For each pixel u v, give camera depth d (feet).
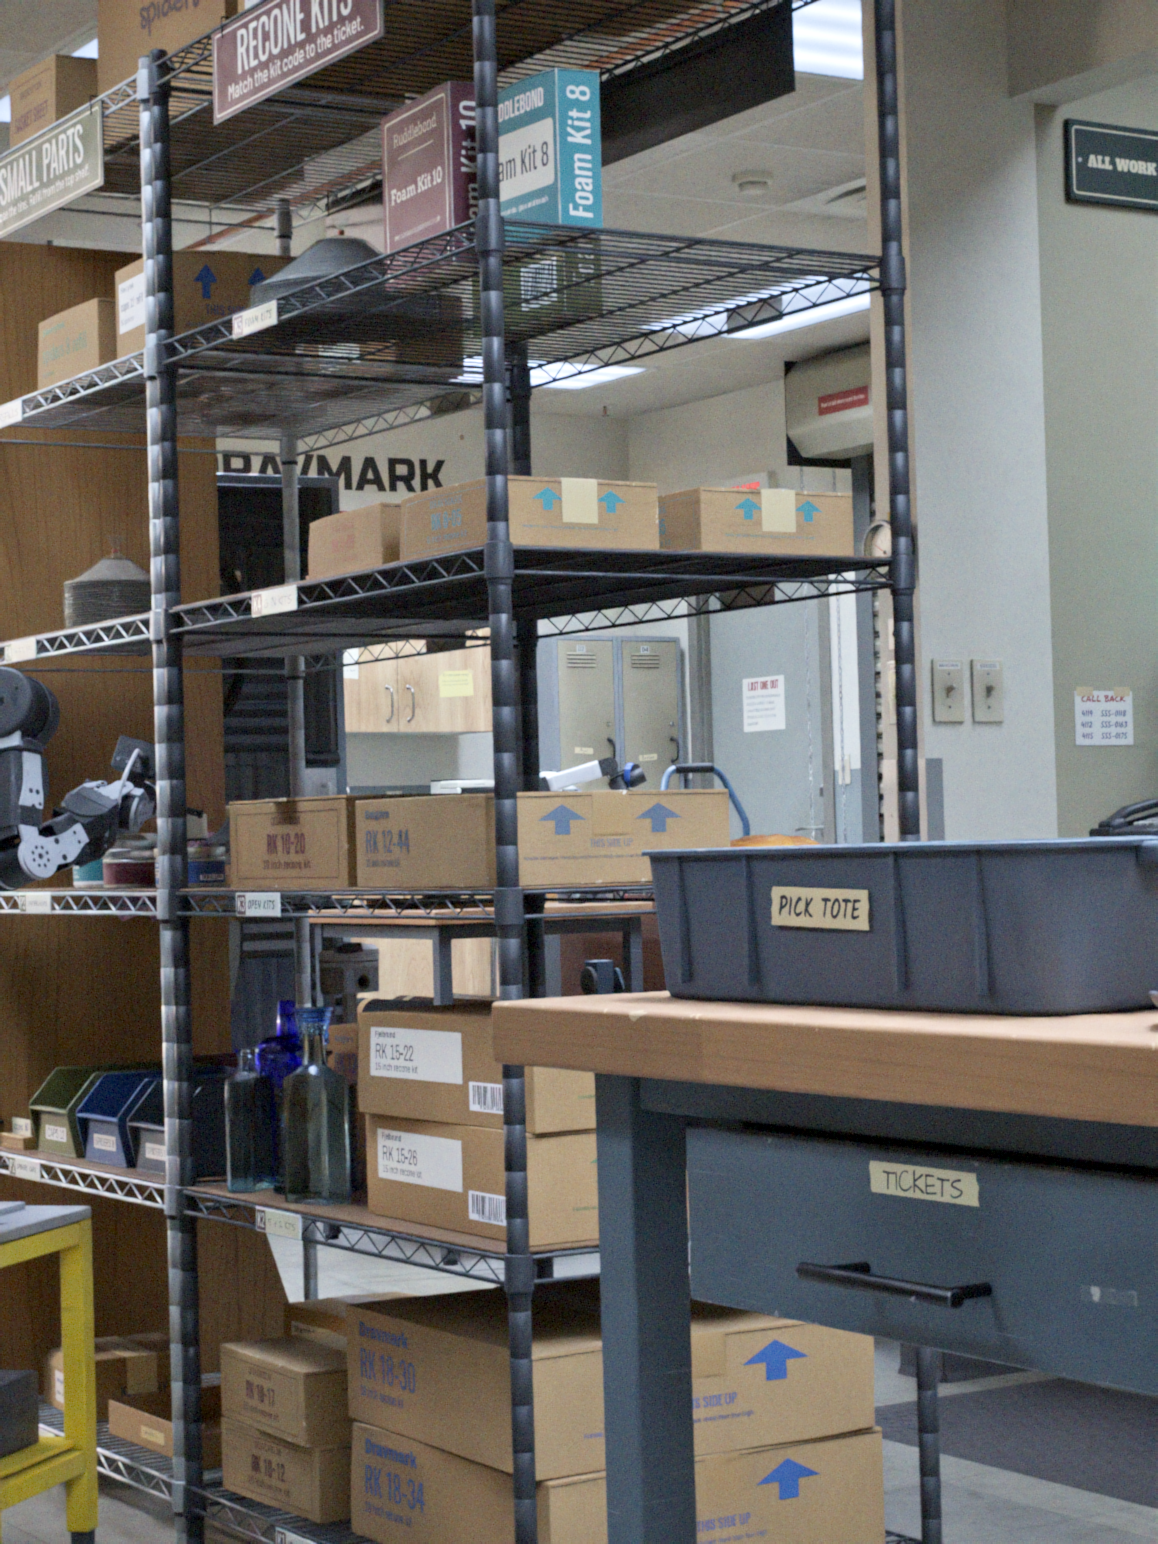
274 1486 12.477
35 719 13.194
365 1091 11.769
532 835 10.818
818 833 37.333
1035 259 17.678
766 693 38.264
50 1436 14.318
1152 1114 4.750
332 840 12.110
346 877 12.011
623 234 10.954
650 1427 6.386
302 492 28.434
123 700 15.750
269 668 28.241
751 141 24.741
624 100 13.343
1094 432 17.875
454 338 14.241
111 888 13.866
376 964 14.933
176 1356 13.064
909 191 17.191
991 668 17.359
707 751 39.259
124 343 13.862
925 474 17.178
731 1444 11.151
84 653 15.521
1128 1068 4.797
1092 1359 5.084
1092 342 17.893
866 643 35.776
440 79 13.497
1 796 13.087
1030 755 17.519
